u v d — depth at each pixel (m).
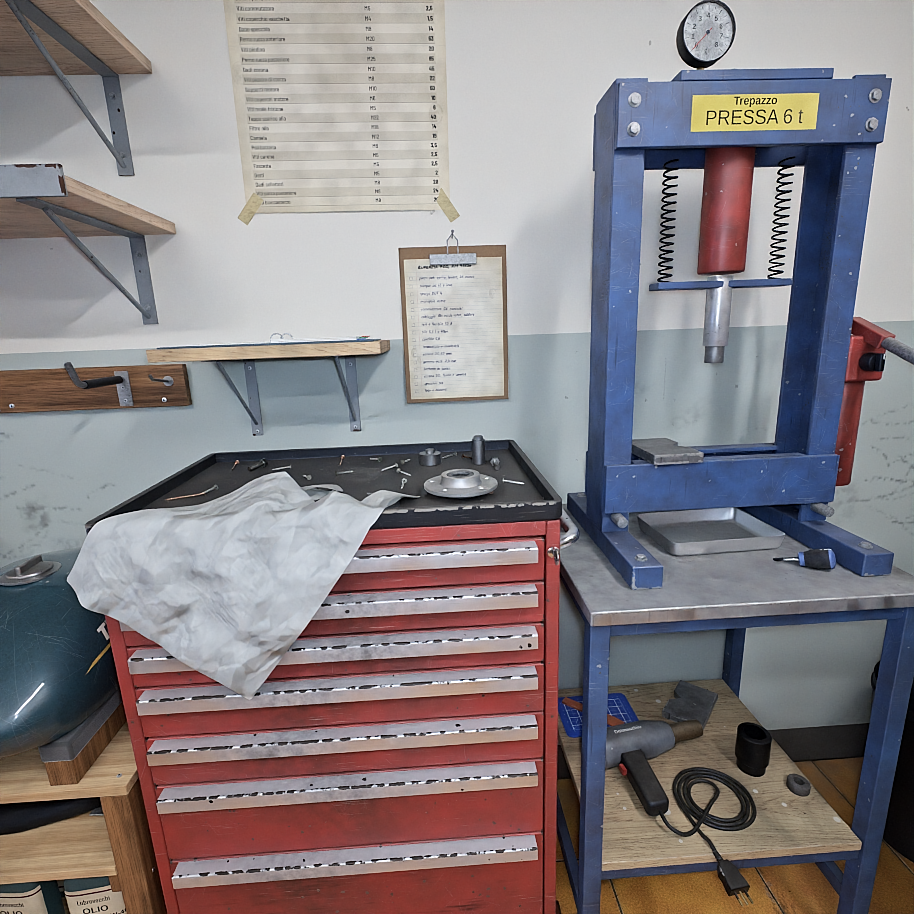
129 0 0.988
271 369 1.156
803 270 0.970
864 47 1.072
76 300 1.103
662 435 1.238
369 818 0.875
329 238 1.101
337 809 0.867
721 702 1.291
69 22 0.844
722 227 0.876
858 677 1.424
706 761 1.119
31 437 1.163
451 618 0.798
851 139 0.827
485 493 0.839
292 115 1.043
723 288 0.910
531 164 1.089
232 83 1.025
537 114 1.068
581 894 0.935
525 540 0.775
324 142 1.057
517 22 1.029
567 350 1.181
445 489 0.848
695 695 1.292
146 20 0.996
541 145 1.082
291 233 1.095
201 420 1.174
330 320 1.139
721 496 0.954
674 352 1.195
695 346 1.194
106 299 1.106
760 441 1.255
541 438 1.225
